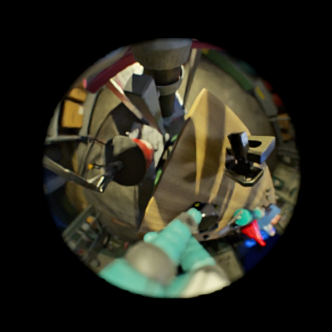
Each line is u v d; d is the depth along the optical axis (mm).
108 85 146
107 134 819
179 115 695
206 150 101
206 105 76
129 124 812
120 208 1415
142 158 351
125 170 363
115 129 811
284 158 893
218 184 128
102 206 1405
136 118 792
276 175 1308
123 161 342
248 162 67
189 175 115
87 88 65
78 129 585
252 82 382
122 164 339
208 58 399
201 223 125
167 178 114
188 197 134
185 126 88
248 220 133
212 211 121
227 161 110
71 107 305
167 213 150
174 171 111
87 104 478
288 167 876
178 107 658
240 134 55
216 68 478
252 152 55
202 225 130
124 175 375
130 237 2283
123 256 1979
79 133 613
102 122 735
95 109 628
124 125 808
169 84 73
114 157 331
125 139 308
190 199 136
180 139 94
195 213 55
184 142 95
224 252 1716
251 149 58
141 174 384
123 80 259
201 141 96
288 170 867
